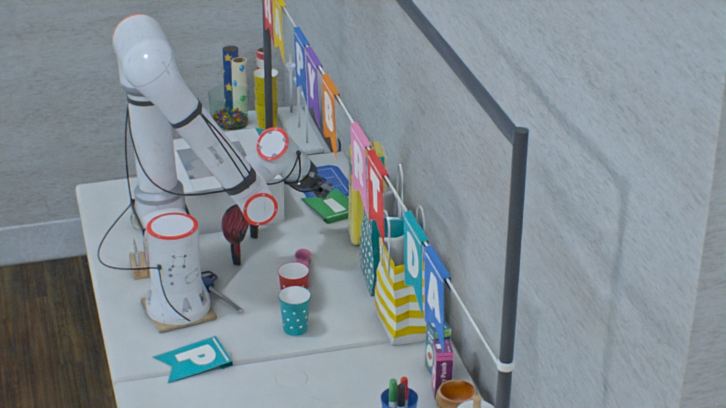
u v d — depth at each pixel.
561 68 2.376
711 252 1.955
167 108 2.947
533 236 2.614
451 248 3.135
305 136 4.149
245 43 4.680
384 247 3.103
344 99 3.960
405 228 2.497
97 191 3.719
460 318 3.133
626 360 2.257
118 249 3.461
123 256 3.433
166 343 3.114
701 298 1.990
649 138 2.074
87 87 4.595
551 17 2.389
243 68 4.411
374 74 3.602
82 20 4.480
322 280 3.349
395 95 3.431
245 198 3.105
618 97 2.164
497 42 2.671
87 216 3.602
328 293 3.300
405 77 3.324
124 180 3.773
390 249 3.140
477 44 2.787
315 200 3.672
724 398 2.101
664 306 2.093
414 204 3.387
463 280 3.076
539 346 2.654
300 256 3.420
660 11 1.980
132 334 3.142
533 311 2.663
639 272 2.168
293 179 3.287
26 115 4.580
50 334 4.439
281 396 2.951
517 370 2.795
